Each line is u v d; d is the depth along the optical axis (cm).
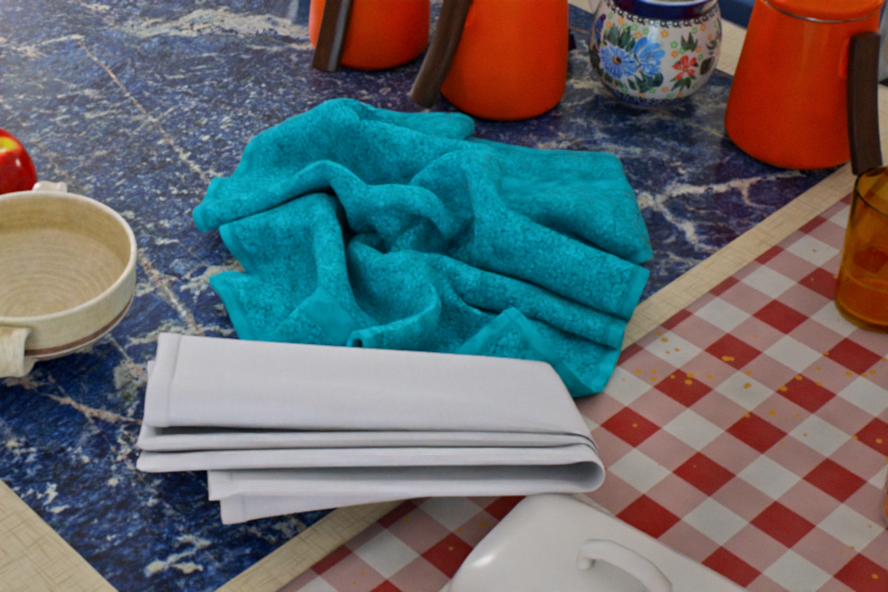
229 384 86.0
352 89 126.3
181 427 87.8
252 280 103.8
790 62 111.2
